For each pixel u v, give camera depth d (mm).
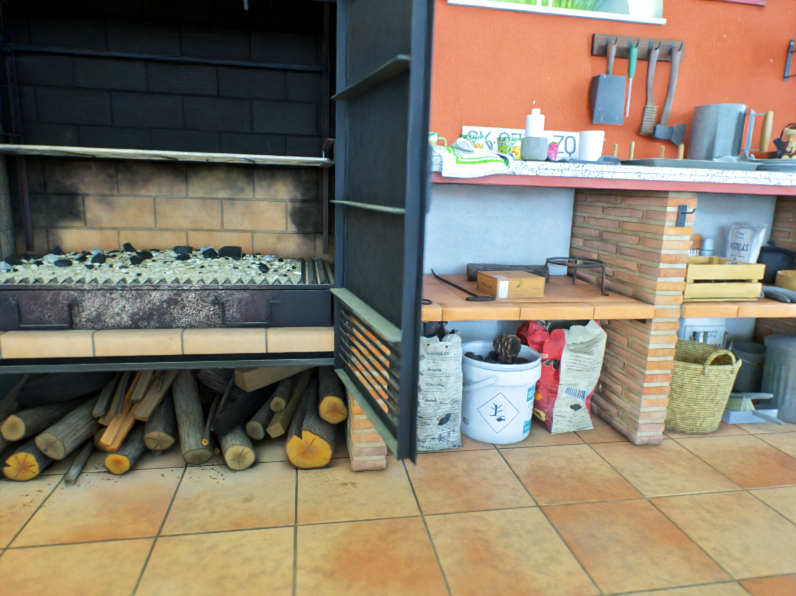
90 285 1397
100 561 1185
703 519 1415
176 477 1527
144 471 1553
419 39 855
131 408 1625
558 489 1534
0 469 1485
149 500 1414
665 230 1664
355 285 1318
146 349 1415
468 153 1460
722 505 1483
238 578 1148
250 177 1870
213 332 1438
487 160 1428
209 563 1190
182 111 1792
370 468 1590
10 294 1367
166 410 1665
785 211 2344
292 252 1948
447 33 2003
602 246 2007
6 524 1298
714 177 1575
